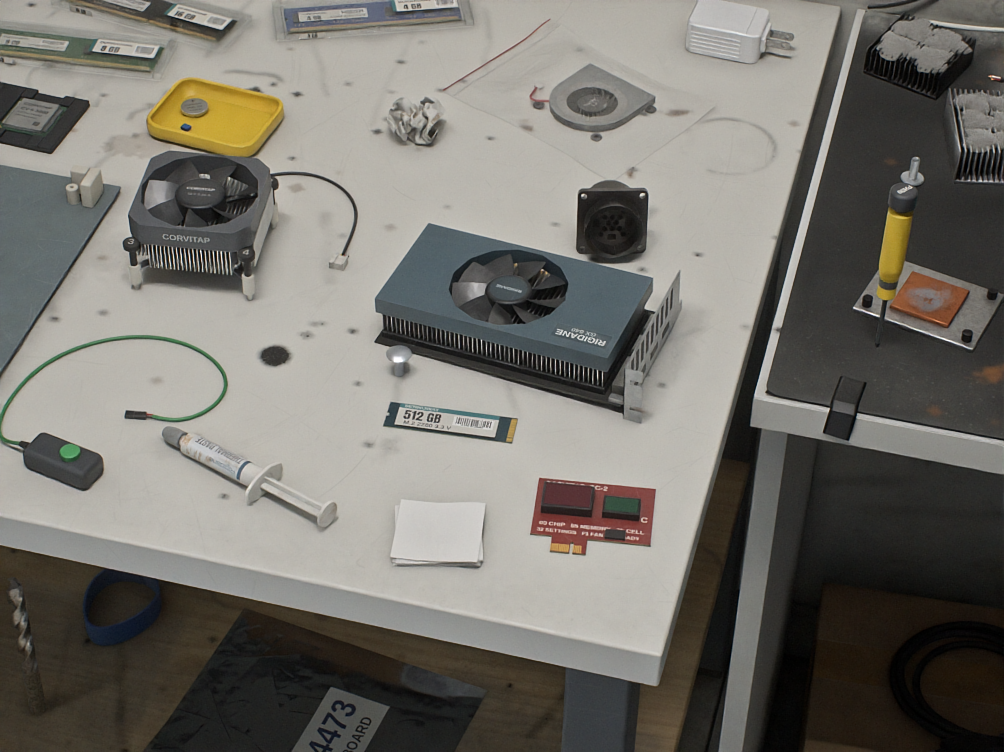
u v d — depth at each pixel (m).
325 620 1.804
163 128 1.532
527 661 1.776
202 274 1.436
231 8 1.670
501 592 1.234
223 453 1.292
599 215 1.443
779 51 1.640
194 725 1.721
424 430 1.329
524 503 1.286
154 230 1.385
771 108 1.585
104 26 1.649
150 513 1.275
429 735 1.718
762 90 1.602
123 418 1.334
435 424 1.331
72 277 1.431
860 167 1.530
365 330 1.398
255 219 1.398
